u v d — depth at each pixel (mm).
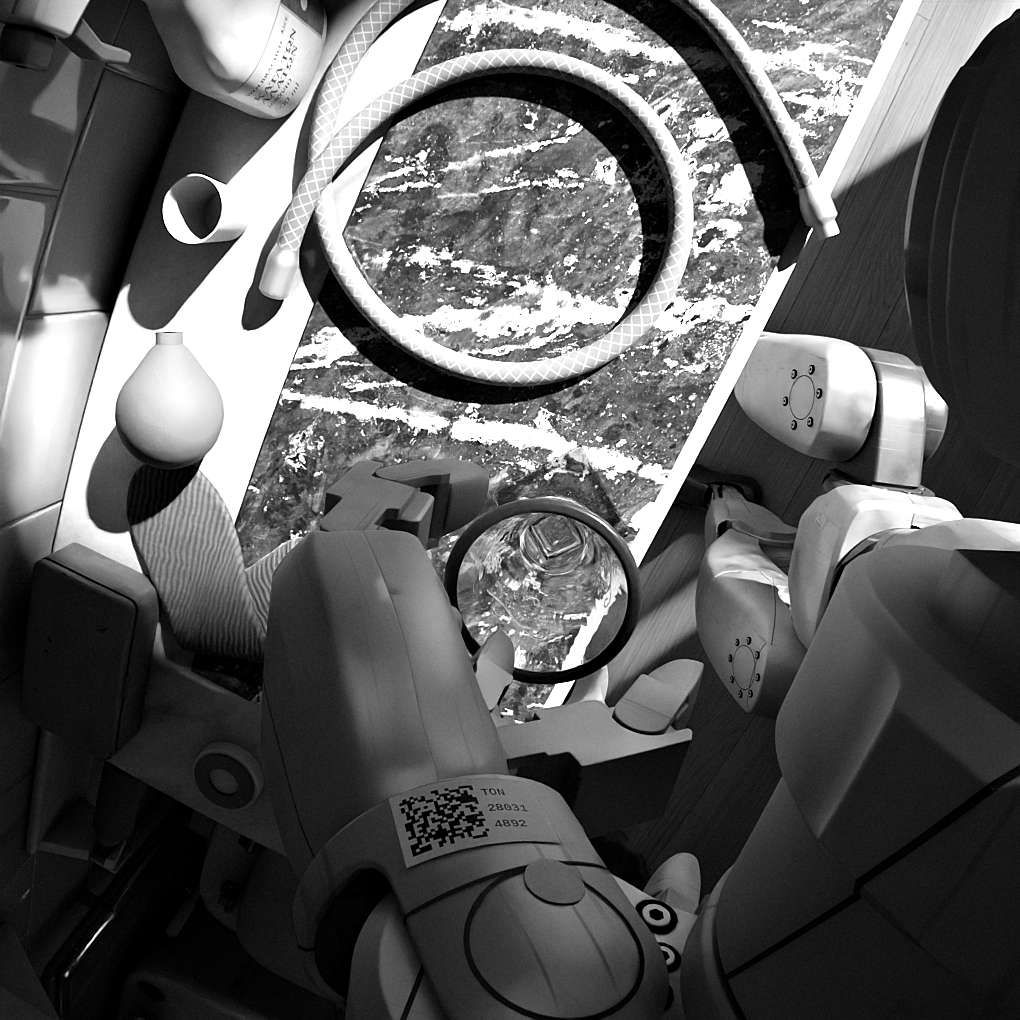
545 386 460
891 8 377
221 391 484
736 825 1475
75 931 857
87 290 455
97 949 1098
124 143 415
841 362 561
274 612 181
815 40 388
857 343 1206
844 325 1200
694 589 1349
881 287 1177
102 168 408
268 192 446
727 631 692
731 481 1247
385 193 438
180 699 553
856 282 1179
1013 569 74
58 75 332
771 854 87
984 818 55
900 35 383
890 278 1171
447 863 115
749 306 435
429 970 100
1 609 509
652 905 121
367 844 122
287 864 1058
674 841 1499
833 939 73
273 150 439
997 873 55
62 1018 742
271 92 389
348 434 481
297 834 156
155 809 1147
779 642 629
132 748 573
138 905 1269
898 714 63
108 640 494
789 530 926
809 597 553
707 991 89
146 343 480
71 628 495
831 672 78
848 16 382
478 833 120
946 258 77
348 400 475
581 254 437
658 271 426
